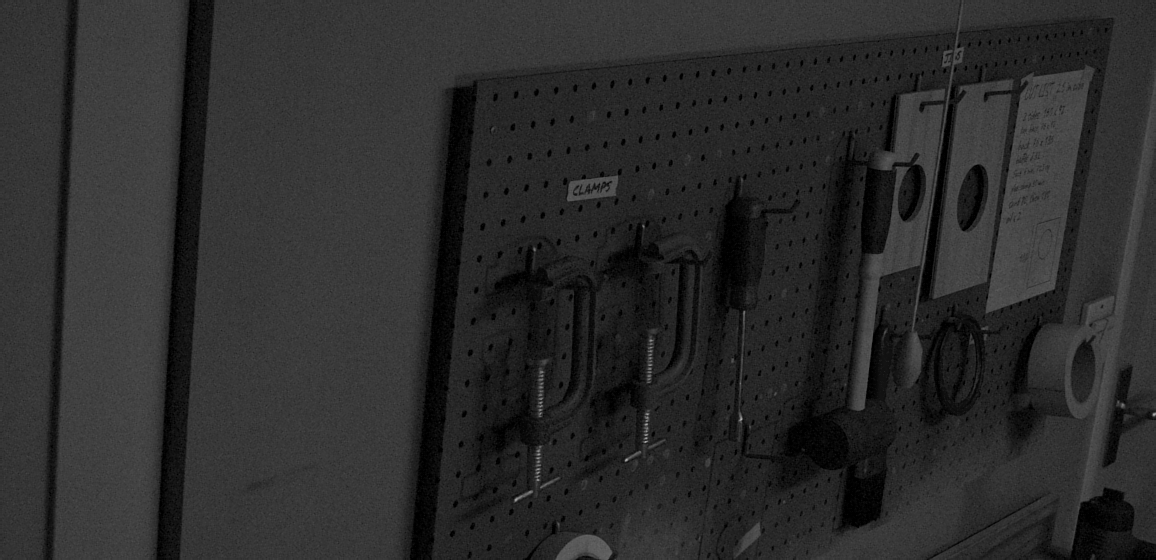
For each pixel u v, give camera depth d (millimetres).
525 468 1718
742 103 1862
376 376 1572
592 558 1755
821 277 2065
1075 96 2487
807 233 2019
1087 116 2535
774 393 2042
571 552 1753
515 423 1691
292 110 1428
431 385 1631
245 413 1462
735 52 1882
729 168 1870
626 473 1851
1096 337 2559
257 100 1398
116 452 1395
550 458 1745
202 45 1356
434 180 1573
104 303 1354
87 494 1382
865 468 2205
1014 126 2362
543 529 1762
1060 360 2491
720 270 1900
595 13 1691
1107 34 2526
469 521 1671
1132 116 2733
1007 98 2300
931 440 2381
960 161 2235
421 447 1639
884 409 2102
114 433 1389
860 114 2050
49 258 1316
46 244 1311
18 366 1315
